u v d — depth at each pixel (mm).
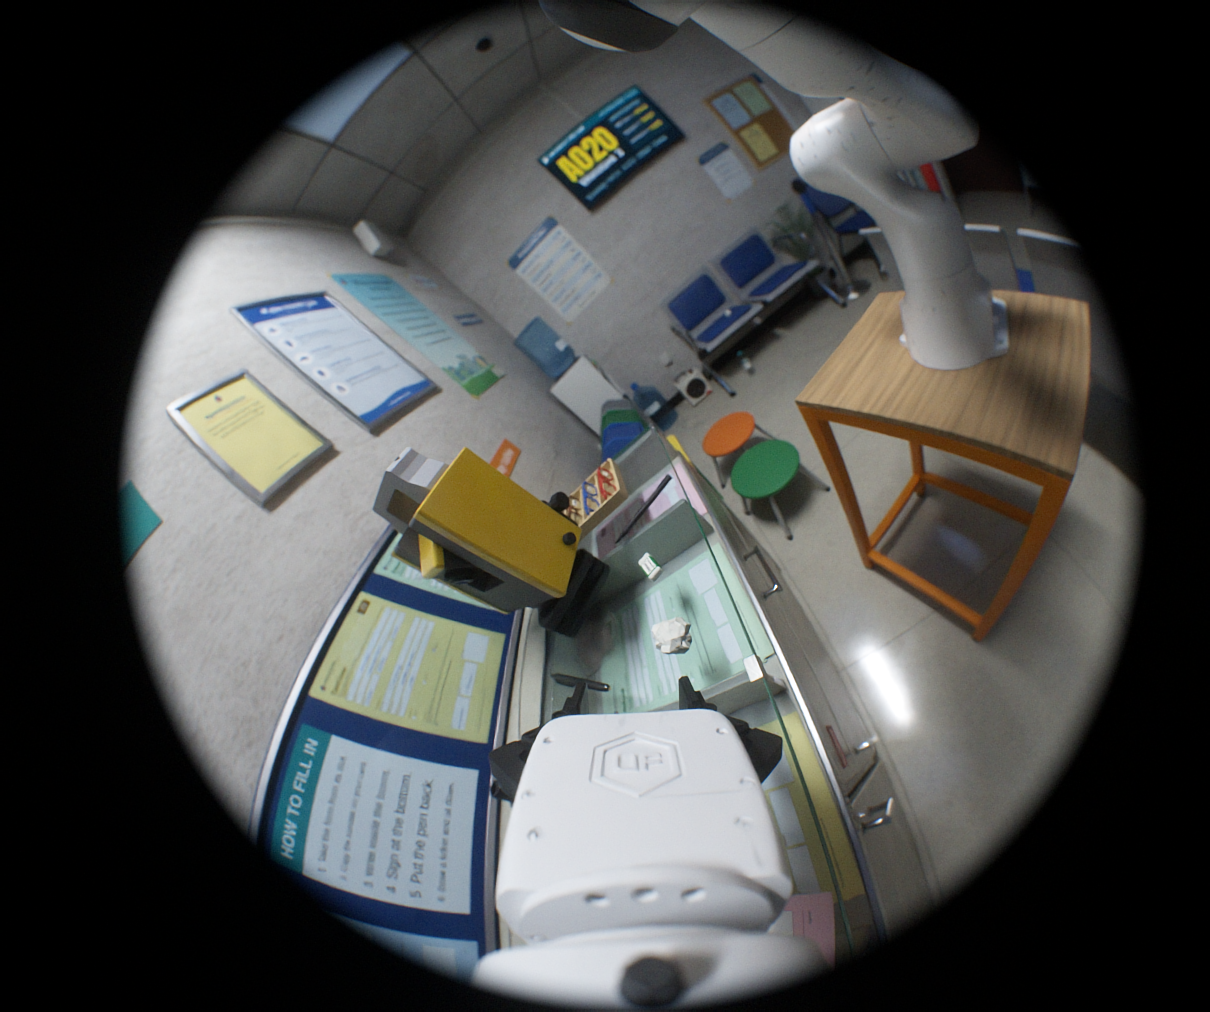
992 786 278
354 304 853
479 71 692
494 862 246
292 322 560
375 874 150
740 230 1902
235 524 298
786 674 312
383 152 820
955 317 255
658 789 85
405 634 443
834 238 1857
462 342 1431
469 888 199
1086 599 297
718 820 68
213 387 303
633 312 2237
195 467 248
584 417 2076
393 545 553
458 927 142
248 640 244
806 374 1708
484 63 648
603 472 682
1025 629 429
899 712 587
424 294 1399
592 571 472
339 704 297
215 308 318
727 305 2180
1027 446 190
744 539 764
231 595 249
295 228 674
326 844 142
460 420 1040
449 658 459
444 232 1663
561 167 1491
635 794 82
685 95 1220
